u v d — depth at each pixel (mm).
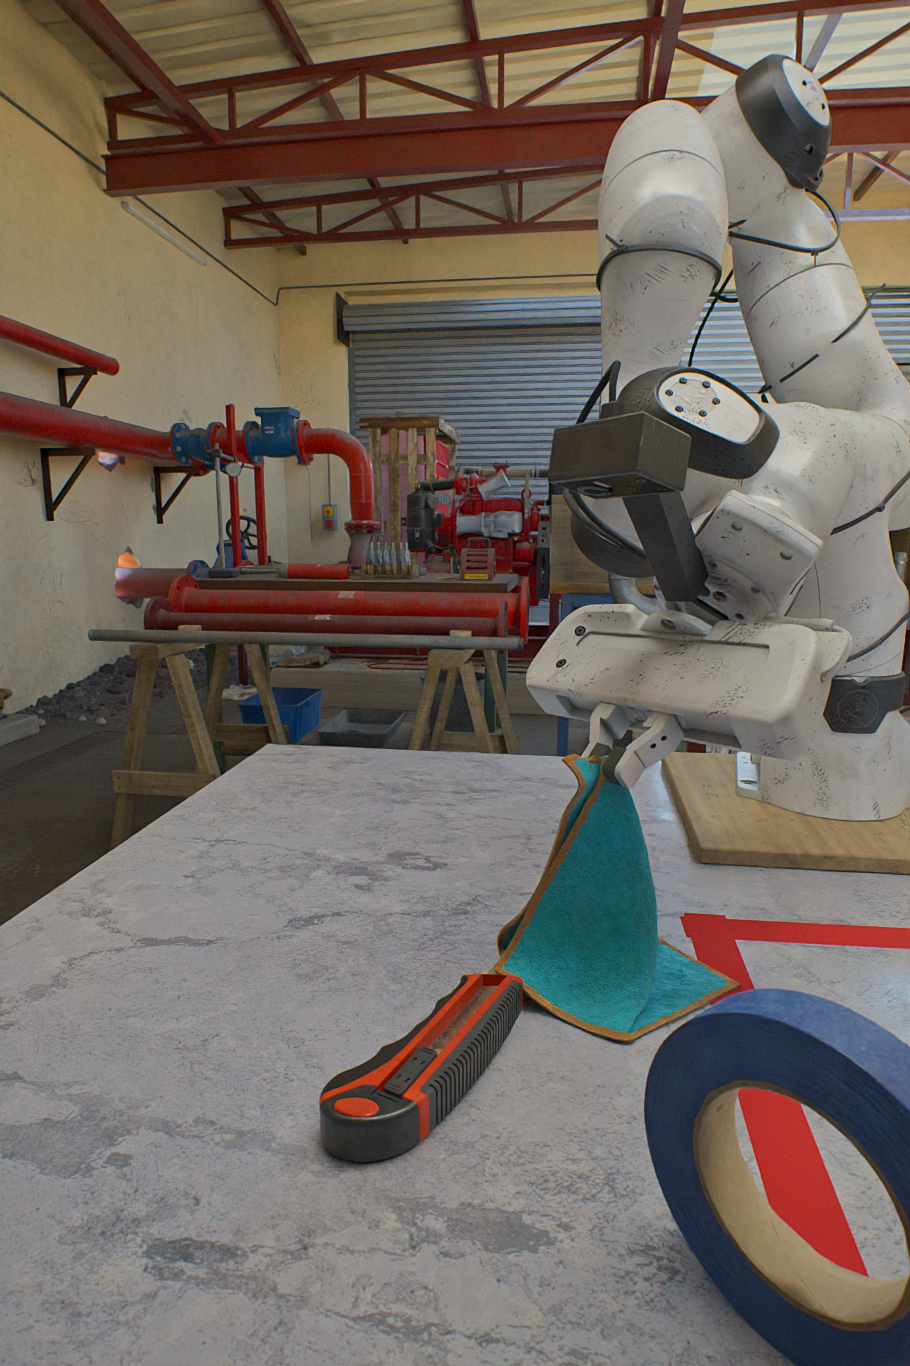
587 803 462
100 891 621
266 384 7846
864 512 673
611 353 667
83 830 2666
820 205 7203
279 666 4711
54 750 3646
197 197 6266
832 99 4398
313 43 4668
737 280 785
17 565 4369
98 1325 274
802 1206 326
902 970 509
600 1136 368
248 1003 473
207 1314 280
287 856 693
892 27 4706
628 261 619
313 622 2324
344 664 4792
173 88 4270
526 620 2456
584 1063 420
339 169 4789
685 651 475
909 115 4299
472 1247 309
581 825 467
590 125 4544
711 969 508
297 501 8476
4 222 4144
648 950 472
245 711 3046
